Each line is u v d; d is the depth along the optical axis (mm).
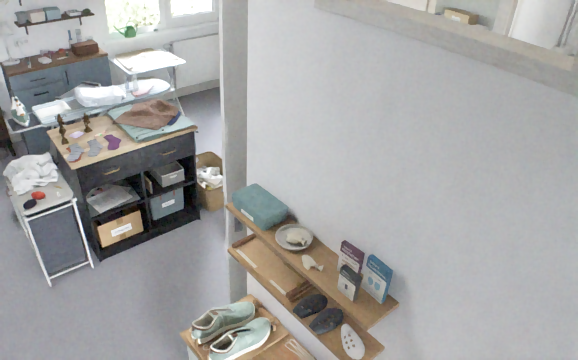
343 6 1049
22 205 2644
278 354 1765
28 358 2480
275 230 1506
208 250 3372
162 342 2661
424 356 1260
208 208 3743
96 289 2972
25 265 3102
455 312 1109
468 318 1081
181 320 2812
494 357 1052
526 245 889
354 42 1071
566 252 823
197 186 3478
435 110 959
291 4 1195
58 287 2957
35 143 4325
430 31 892
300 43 1223
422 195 1071
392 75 1018
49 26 4262
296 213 1533
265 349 1784
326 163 1316
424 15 963
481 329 1058
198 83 5816
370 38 1029
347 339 1392
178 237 3473
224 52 1680
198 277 3135
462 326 1105
